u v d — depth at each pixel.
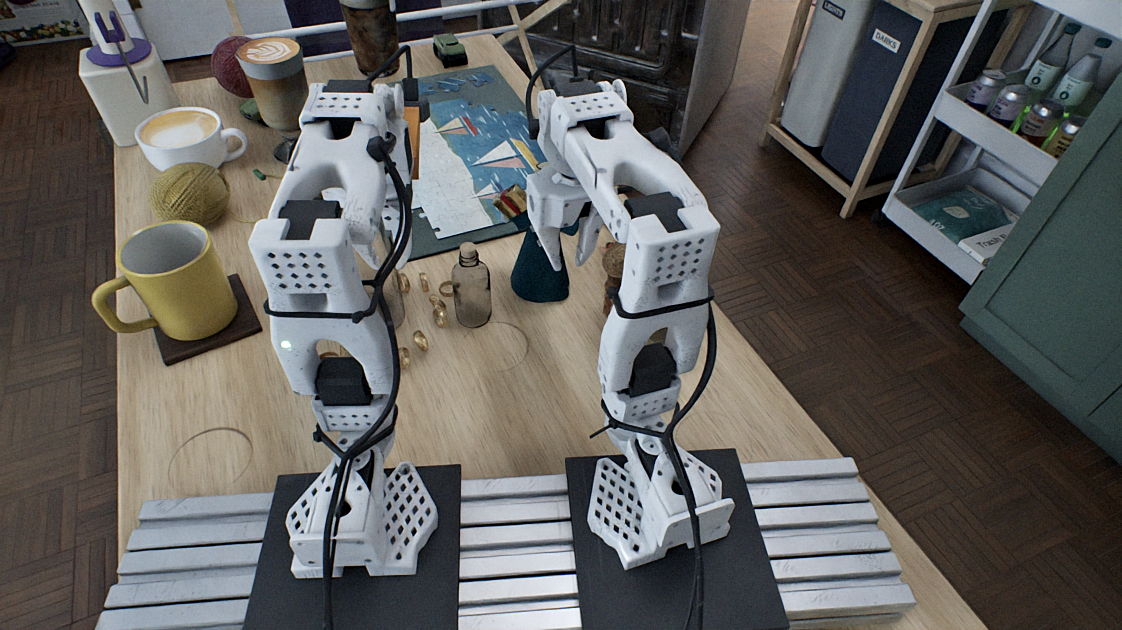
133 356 0.682
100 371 1.586
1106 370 1.404
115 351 1.628
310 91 0.465
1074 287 1.422
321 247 0.364
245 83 0.979
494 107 1.025
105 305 0.628
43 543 1.305
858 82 1.902
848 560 0.517
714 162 2.257
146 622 0.472
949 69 1.828
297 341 0.418
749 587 0.494
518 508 0.537
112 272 1.811
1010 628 1.252
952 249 1.786
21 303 1.725
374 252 0.601
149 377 0.665
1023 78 1.794
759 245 1.971
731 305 1.799
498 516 0.532
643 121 2.170
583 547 0.511
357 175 0.417
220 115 0.993
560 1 1.418
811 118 2.105
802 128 2.154
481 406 0.653
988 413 1.582
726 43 2.204
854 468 0.572
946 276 1.903
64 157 2.156
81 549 1.298
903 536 0.576
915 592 0.543
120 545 0.550
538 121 0.516
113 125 0.902
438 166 0.912
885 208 1.980
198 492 0.583
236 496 0.537
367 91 0.475
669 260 0.388
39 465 1.417
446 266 0.787
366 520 0.447
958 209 1.884
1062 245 1.420
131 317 0.718
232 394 0.654
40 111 2.331
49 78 2.482
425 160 0.920
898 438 1.526
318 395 0.478
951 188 2.032
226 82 0.979
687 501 0.444
